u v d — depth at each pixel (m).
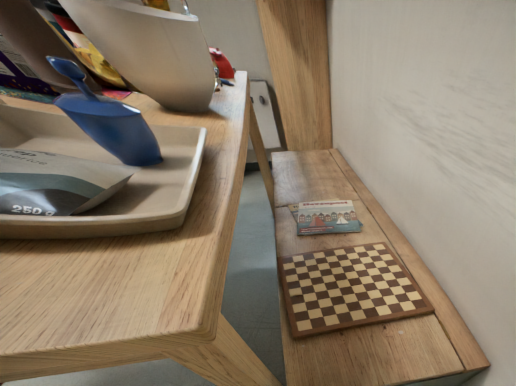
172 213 0.233
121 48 0.522
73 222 0.221
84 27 0.524
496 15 0.348
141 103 0.639
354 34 0.832
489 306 0.452
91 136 0.348
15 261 0.225
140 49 0.519
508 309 0.404
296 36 1.142
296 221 0.810
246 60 1.740
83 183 0.263
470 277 0.490
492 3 0.354
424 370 0.472
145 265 0.225
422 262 0.674
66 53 0.523
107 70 0.699
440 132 0.466
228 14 1.621
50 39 0.509
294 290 0.583
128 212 0.286
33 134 0.417
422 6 0.489
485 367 0.484
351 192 0.970
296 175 1.103
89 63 0.693
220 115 0.622
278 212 0.862
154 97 0.594
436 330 0.530
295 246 0.721
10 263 0.223
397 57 0.586
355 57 0.850
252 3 1.608
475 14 0.378
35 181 0.245
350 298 0.566
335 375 0.467
